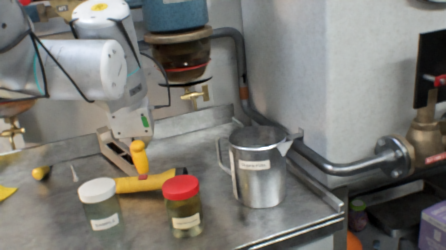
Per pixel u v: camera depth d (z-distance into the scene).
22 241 0.764
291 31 0.878
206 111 1.181
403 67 0.838
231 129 1.172
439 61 0.768
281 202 0.794
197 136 1.150
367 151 0.881
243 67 1.130
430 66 0.765
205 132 1.172
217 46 1.160
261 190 0.761
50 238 0.763
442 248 1.145
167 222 0.772
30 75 0.626
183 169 0.854
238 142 0.823
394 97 0.857
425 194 1.480
